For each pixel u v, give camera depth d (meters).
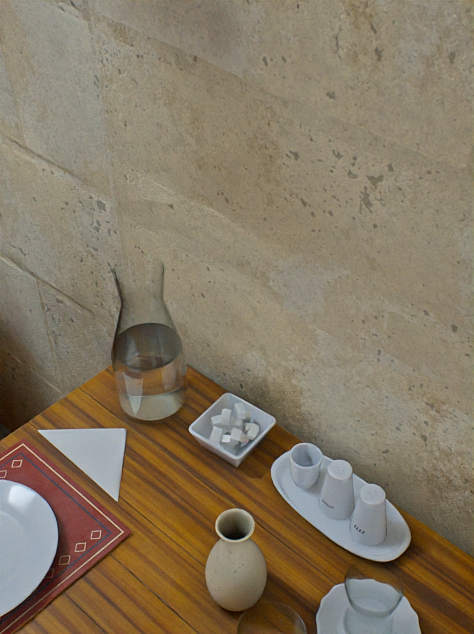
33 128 1.322
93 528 1.108
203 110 1.035
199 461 1.187
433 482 1.095
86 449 1.200
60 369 1.725
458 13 0.750
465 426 1.002
